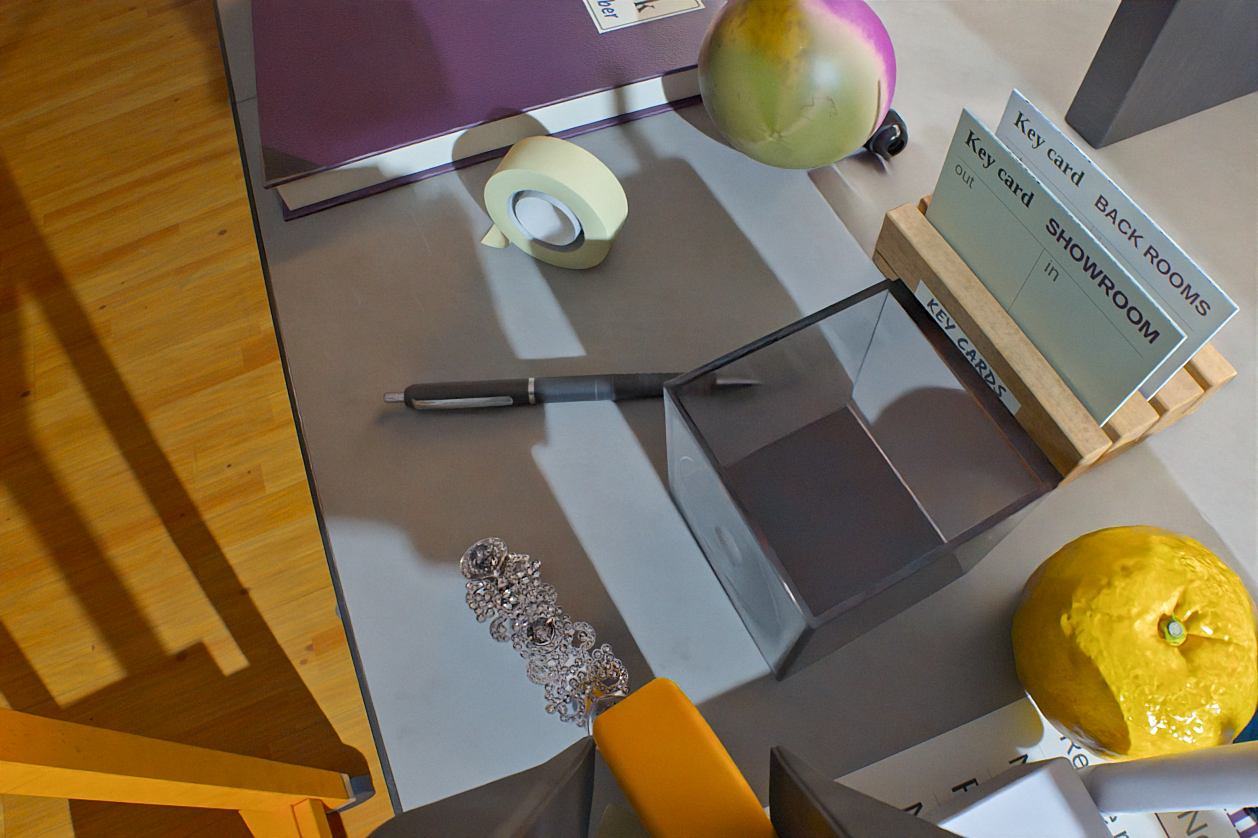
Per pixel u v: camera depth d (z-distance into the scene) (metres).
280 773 0.794
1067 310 0.248
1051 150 0.253
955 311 0.284
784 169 0.354
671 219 0.343
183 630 1.142
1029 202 0.244
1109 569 0.208
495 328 0.321
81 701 1.095
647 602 0.264
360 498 0.288
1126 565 0.207
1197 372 0.261
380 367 0.315
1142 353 0.224
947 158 0.273
